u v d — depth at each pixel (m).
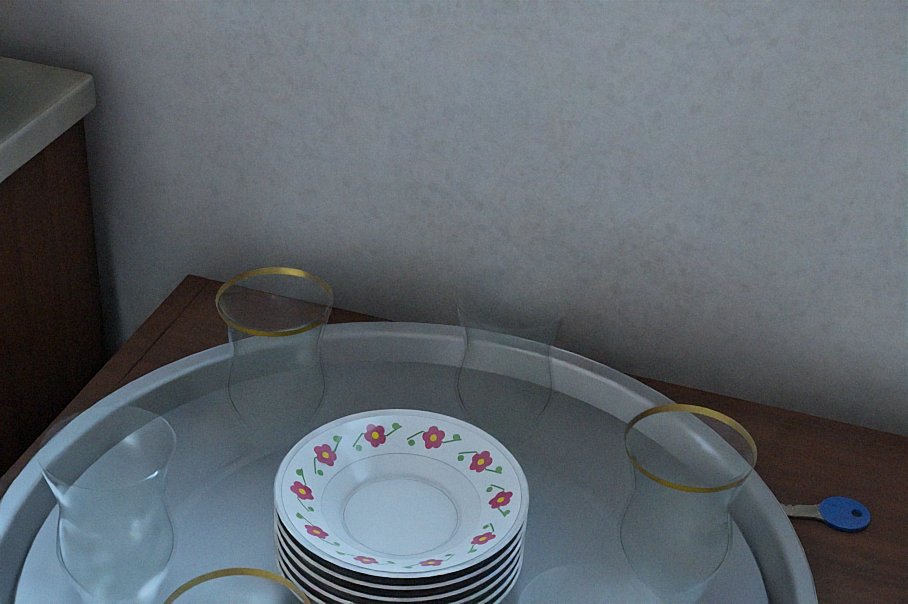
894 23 0.680
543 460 0.728
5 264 0.782
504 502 0.626
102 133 0.857
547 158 0.773
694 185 0.755
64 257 0.841
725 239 0.765
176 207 0.868
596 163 0.766
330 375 0.780
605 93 0.743
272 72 0.799
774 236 0.755
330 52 0.781
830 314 0.769
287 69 0.795
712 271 0.777
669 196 0.762
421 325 0.800
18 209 0.783
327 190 0.828
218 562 0.657
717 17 0.705
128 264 0.903
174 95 0.827
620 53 0.730
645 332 0.811
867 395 0.787
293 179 0.831
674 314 0.799
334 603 0.602
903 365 0.771
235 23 0.790
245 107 0.816
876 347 0.770
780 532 0.674
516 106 0.763
